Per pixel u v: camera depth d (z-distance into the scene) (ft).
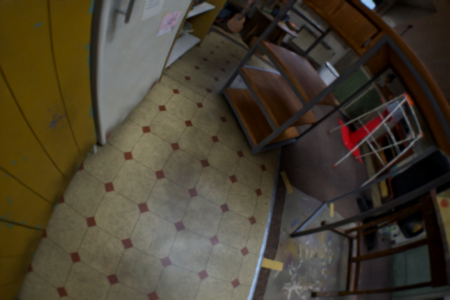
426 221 1.753
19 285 0.646
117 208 2.005
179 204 2.458
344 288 3.090
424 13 2.481
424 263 3.550
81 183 1.871
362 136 6.570
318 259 3.144
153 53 2.056
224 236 2.536
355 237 3.923
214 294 2.014
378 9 4.826
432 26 2.507
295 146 4.440
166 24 1.774
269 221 3.026
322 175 4.529
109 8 0.773
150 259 1.906
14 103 0.472
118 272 1.617
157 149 2.672
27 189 0.785
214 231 2.506
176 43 3.748
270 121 3.062
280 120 3.062
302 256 2.996
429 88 0.988
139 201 2.200
